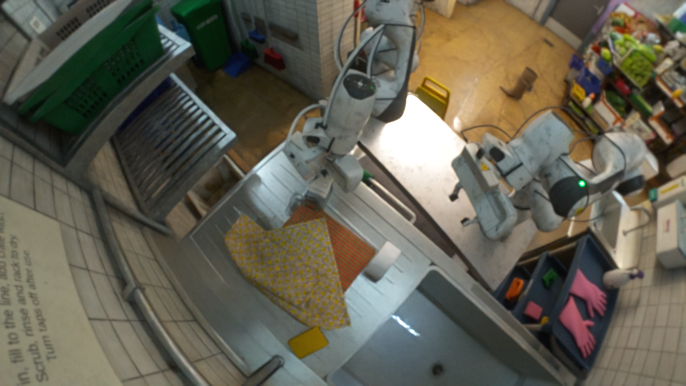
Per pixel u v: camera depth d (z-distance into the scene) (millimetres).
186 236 810
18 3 339
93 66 286
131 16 283
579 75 2074
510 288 1252
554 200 380
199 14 1627
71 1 749
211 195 1727
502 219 443
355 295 750
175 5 1571
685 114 1042
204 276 761
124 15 270
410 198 1022
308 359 676
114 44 295
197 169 736
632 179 375
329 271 767
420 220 1454
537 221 606
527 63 2488
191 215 1470
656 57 1112
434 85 2189
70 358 136
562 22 2777
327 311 724
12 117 214
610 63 1504
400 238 812
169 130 802
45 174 270
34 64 271
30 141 237
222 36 2028
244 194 871
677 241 386
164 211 711
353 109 502
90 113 359
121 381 183
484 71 2323
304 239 803
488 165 393
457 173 542
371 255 788
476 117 2057
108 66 332
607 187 328
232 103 2120
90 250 314
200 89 2221
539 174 432
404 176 1020
